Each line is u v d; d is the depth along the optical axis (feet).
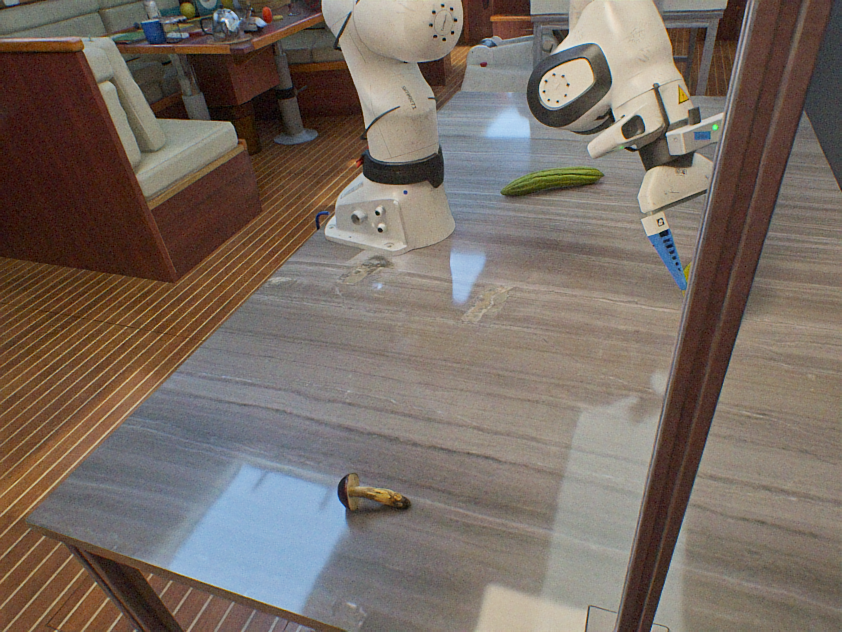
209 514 1.828
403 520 1.757
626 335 2.369
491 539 1.683
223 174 8.118
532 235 3.086
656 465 0.921
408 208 2.947
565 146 4.051
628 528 1.678
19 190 7.451
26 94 6.416
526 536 1.683
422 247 3.074
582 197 3.399
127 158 6.596
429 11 2.277
